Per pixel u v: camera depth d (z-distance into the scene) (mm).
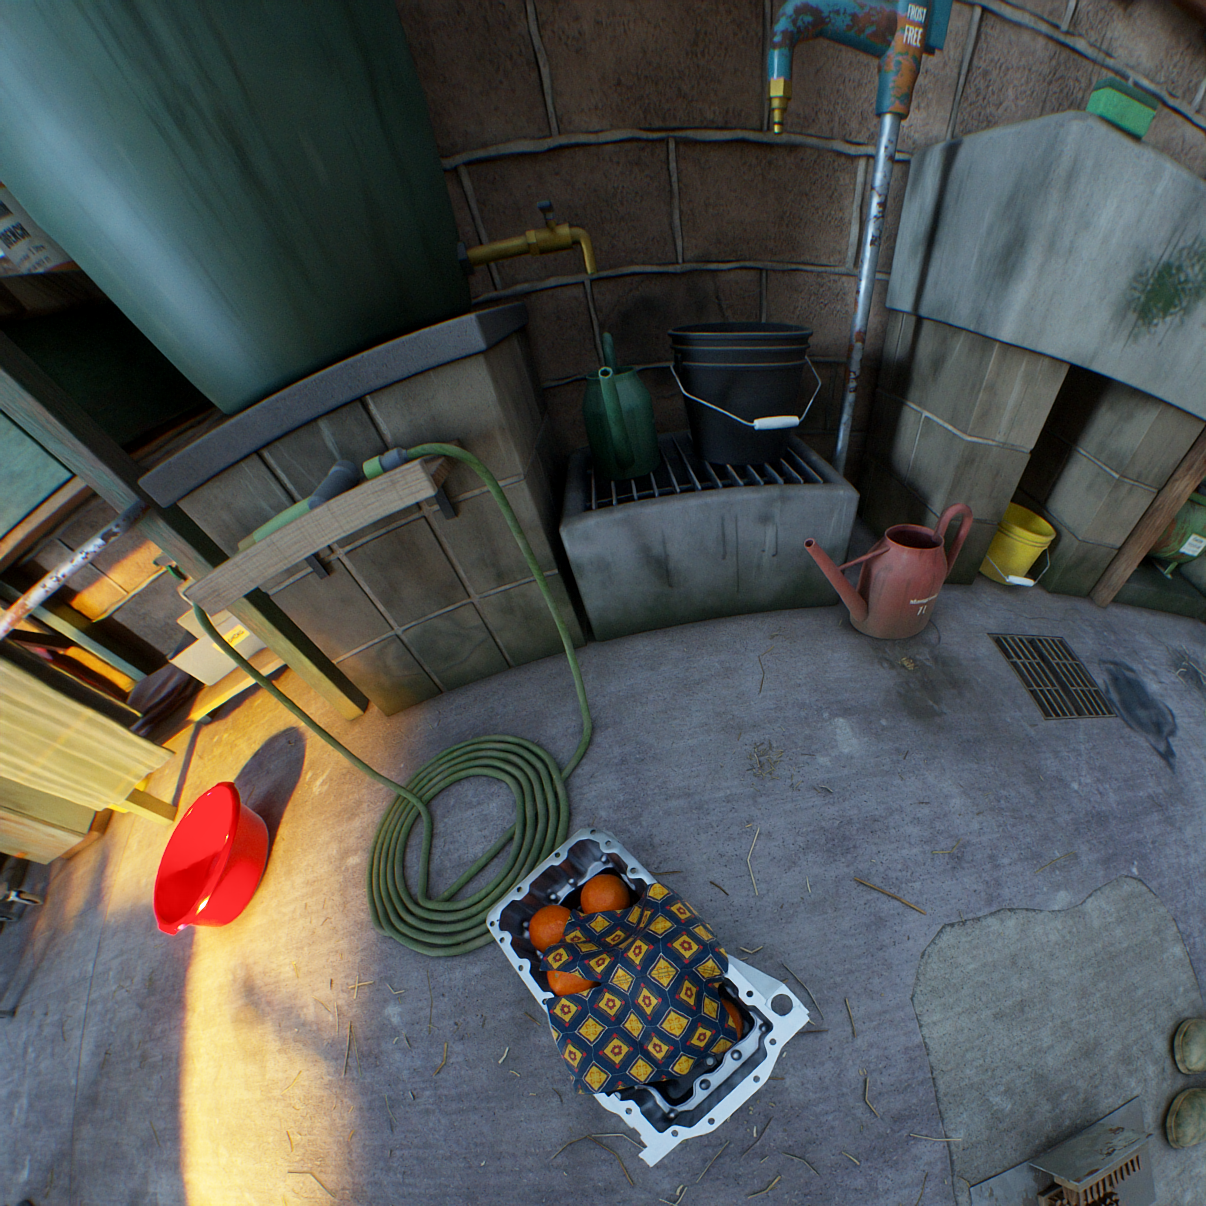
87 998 564
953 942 650
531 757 732
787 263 408
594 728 770
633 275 398
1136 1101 556
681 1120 488
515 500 488
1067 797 737
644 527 610
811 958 644
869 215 256
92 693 343
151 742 469
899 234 342
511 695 805
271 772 778
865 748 756
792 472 622
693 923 536
